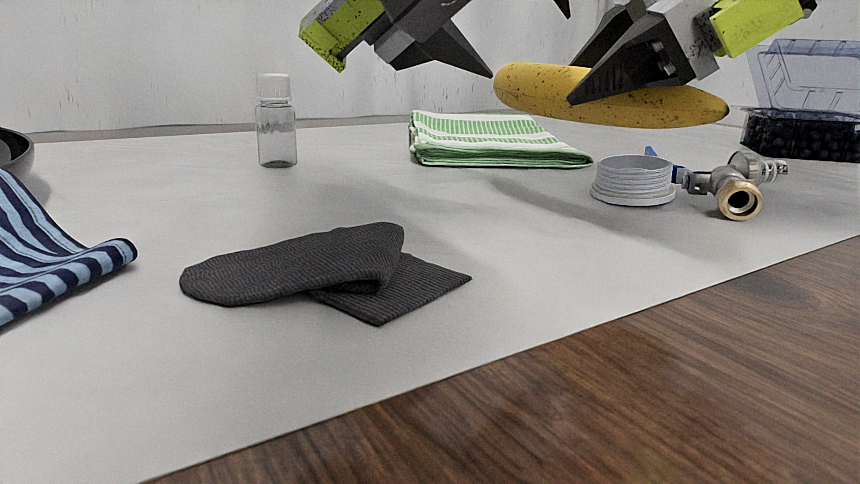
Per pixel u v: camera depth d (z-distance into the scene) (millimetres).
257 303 247
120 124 676
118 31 650
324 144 616
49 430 165
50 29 618
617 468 158
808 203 440
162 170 477
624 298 263
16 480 146
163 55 692
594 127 811
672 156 613
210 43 703
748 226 377
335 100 822
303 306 245
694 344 226
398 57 320
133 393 183
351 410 179
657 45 279
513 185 466
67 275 240
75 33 625
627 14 360
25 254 278
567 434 171
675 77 285
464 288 268
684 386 198
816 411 186
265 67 751
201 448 160
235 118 744
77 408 175
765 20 245
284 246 290
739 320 247
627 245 334
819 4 778
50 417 170
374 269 244
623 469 158
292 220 359
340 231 297
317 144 615
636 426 176
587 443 168
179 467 152
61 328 221
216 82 720
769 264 311
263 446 162
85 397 180
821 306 264
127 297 248
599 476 155
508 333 228
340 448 163
